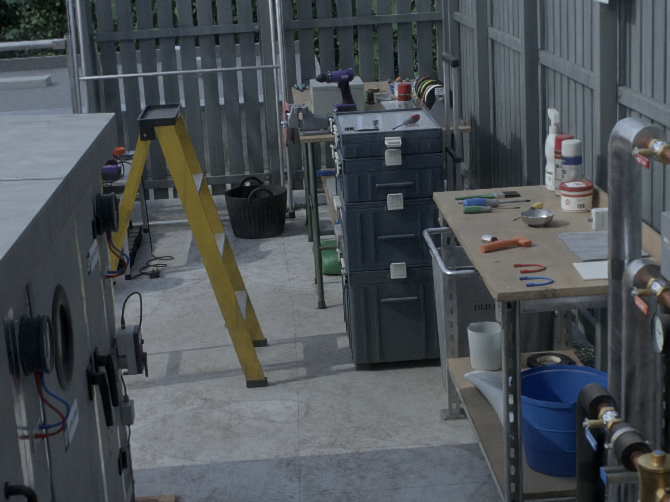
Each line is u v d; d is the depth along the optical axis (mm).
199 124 7649
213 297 5984
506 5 5965
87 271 3163
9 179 2616
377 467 4030
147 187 7699
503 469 3452
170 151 4597
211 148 7690
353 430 4333
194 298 5986
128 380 4942
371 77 7635
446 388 4410
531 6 5135
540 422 3341
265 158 9050
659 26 3643
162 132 4582
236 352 4759
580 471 2890
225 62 7563
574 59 4703
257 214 6983
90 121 3387
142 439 4360
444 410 4443
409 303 4815
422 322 4833
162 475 4062
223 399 4686
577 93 4687
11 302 2044
